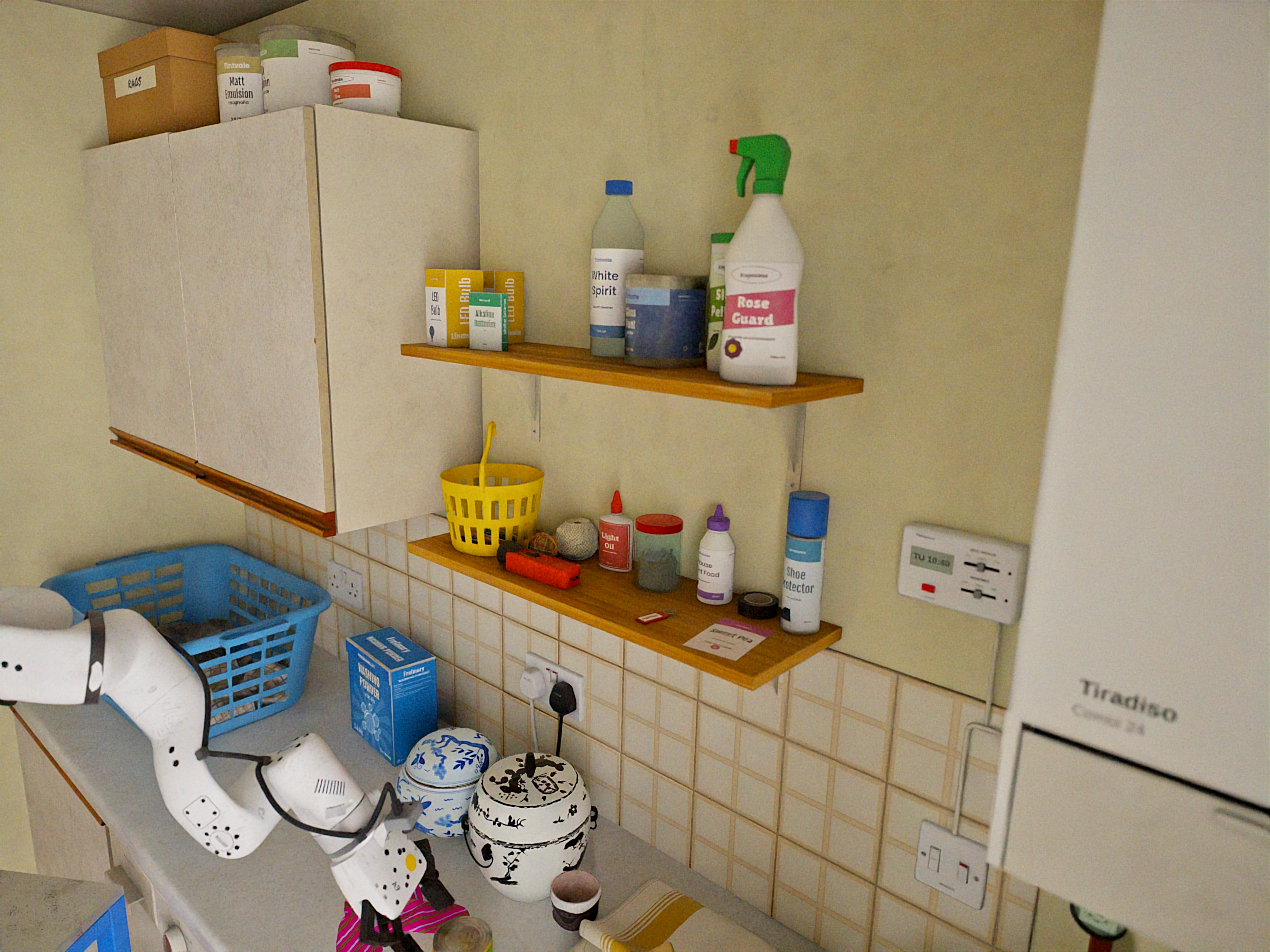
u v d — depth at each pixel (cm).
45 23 183.7
